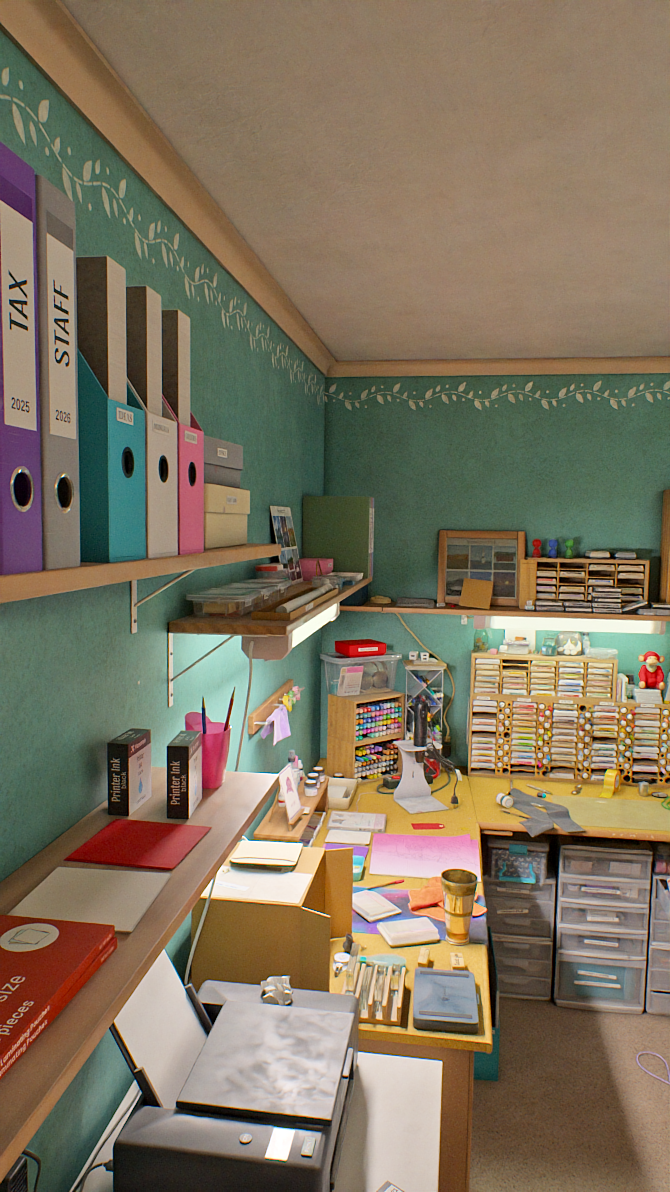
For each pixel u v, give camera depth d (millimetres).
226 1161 1133
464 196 1624
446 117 1309
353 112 1297
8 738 1060
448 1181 1653
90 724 1297
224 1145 1155
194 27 1079
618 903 2963
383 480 3373
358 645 3173
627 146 1400
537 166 1483
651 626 3034
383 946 1961
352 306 2467
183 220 1628
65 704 1212
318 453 3266
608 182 1548
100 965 854
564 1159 2307
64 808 1219
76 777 1254
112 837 1193
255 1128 1188
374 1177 1270
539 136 1368
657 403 3187
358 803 2954
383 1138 1351
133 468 818
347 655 3183
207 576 1876
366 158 1461
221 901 1691
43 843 1159
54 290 653
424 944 1974
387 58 1145
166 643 1625
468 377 3285
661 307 2427
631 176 1520
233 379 2040
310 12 1044
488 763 3278
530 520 3299
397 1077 1499
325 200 1655
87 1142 1331
